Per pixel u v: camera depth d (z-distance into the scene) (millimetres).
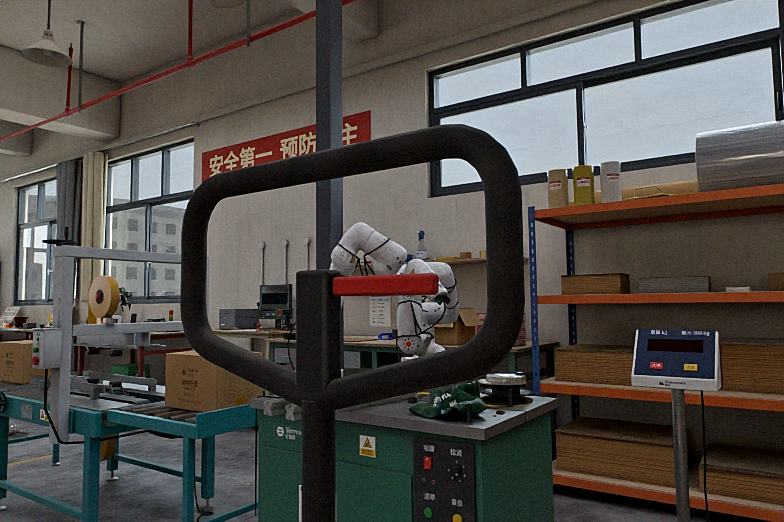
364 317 4853
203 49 6337
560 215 3218
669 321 3504
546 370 3745
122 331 2823
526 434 1772
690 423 3409
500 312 421
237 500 3150
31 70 6415
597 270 3767
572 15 3955
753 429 3228
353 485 1750
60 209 7607
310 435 519
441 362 448
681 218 3472
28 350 3400
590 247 3801
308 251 5265
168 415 2409
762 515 2607
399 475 1657
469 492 1524
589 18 3886
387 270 1815
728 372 2883
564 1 3951
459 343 3630
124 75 7047
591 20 3877
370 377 488
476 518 1517
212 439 3038
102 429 2525
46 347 2516
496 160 431
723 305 3344
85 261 7174
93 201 7201
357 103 5022
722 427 3314
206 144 6216
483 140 439
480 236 4269
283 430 1939
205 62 6303
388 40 4862
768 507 2624
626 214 3451
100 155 7204
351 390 496
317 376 522
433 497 1585
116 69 6866
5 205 9082
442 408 1729
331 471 522
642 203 2973
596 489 3029
